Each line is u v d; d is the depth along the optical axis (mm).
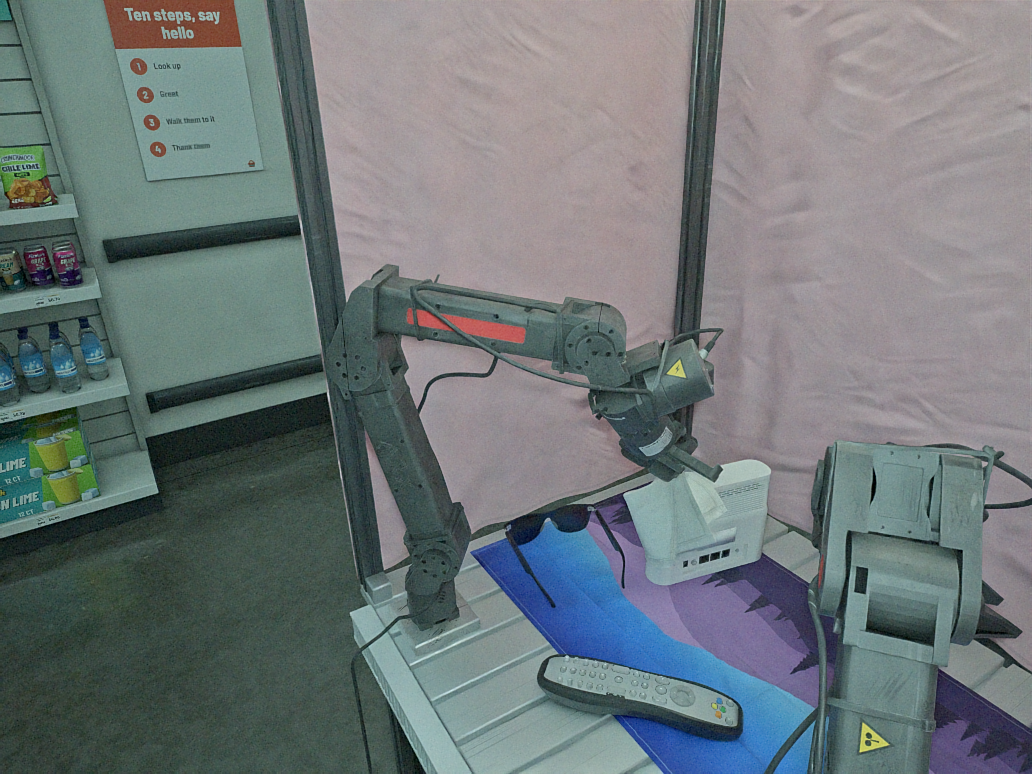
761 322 1029
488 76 842
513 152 892
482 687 809
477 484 1058
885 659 424
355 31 752
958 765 698
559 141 925
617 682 762
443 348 935
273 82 2674
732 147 1001
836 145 855
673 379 686
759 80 930
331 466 2901
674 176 1045
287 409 3149
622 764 713
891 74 785
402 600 923
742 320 1053
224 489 2768
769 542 1035
